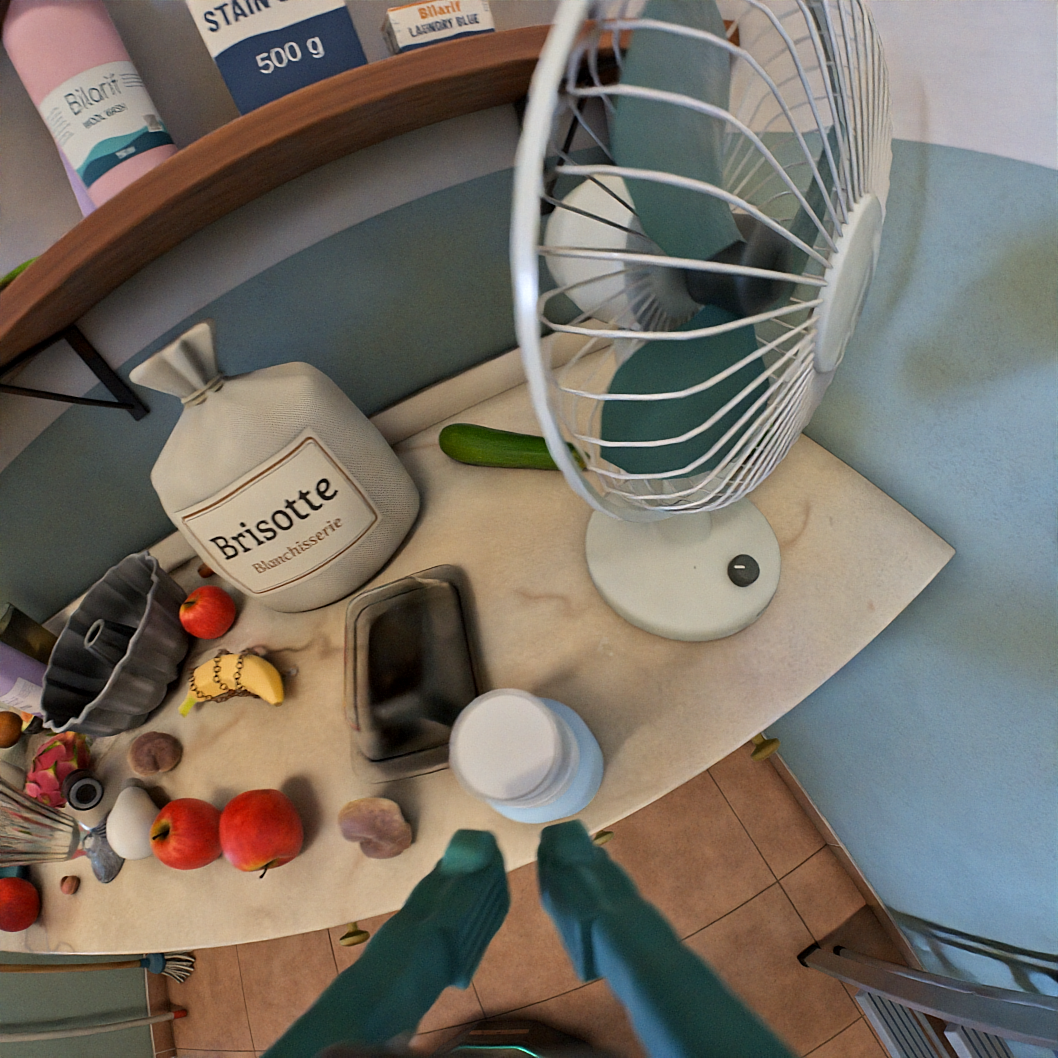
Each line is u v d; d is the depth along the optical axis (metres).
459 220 0.429
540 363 0.096
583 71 0.239
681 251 0.097
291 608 0.389
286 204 0.342
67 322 0.269
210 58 0.213
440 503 0.472
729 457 0.127
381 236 0.407
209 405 0.285
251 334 0.414
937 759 0.326
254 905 0.213
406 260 0.438
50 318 0.205
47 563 0.435
